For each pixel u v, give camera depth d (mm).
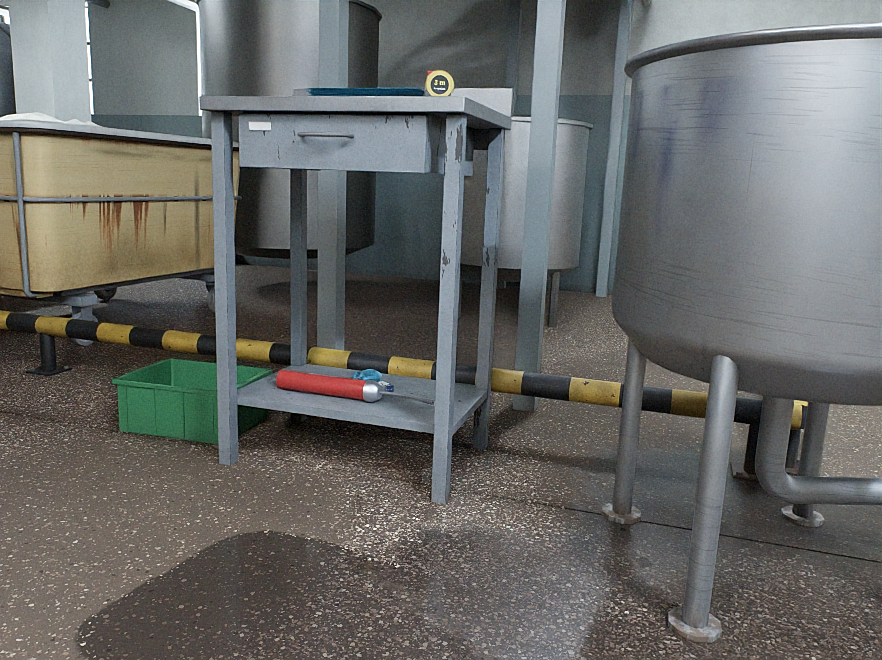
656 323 1333
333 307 2794
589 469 2100
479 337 2156
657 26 5194
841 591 1501
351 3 4515
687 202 1252
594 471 2087
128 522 1677
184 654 1225
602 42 5328
